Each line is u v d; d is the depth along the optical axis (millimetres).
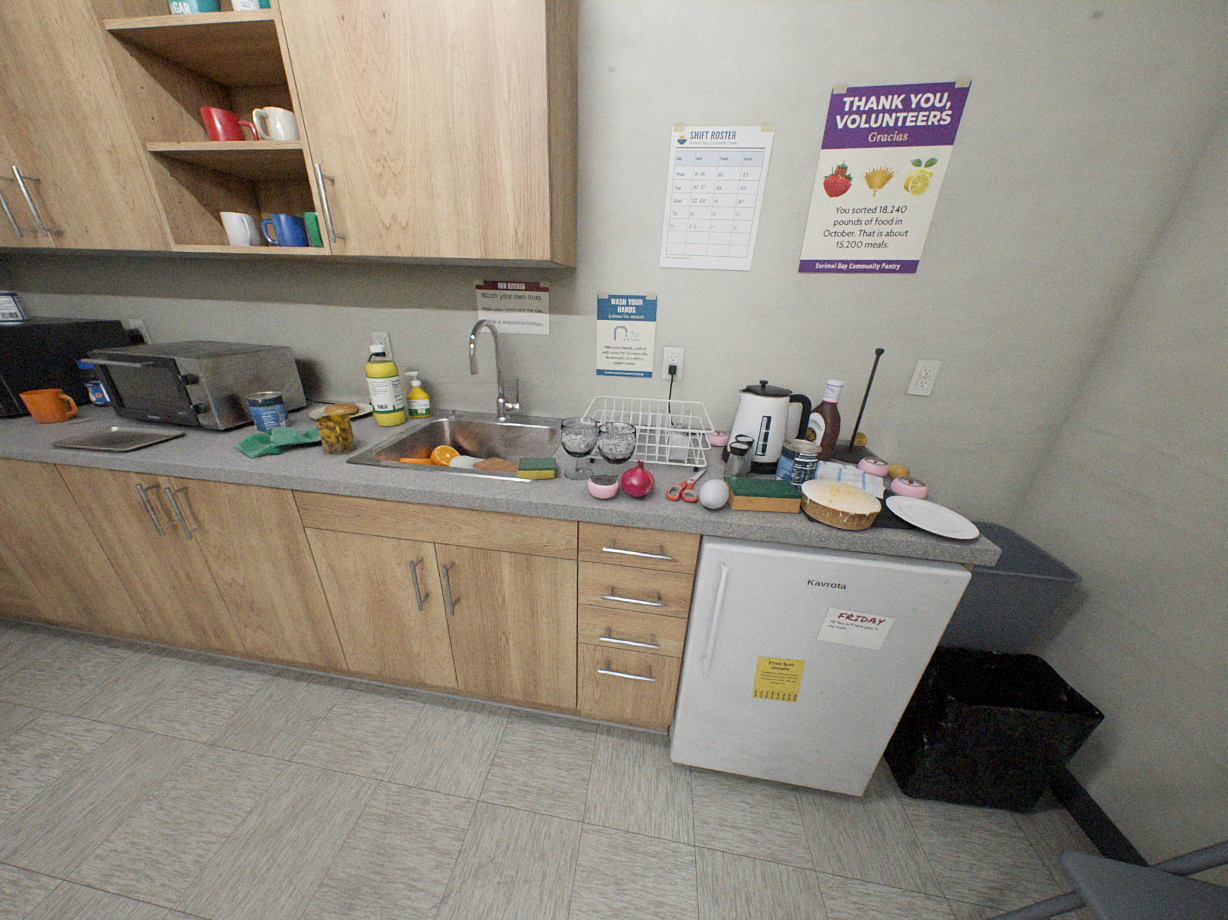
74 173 1050
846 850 1015
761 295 1204
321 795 1087
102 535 1207
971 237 1073
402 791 1102
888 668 904
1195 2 859
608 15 1011
